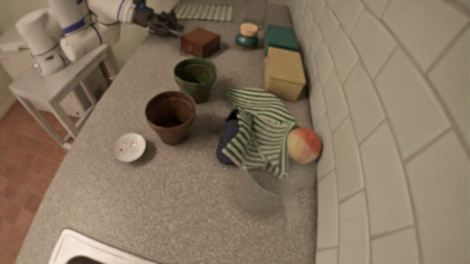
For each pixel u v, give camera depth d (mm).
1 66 1711
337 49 381
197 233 378
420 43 153
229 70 631
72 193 428
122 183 439
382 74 228
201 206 407
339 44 371
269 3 977
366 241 209
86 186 437
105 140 504
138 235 378
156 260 352
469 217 88
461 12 99
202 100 542
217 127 510
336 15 382
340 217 288
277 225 376
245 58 666
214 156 467
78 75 872
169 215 399
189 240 371
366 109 267
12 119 1851
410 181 160
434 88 137
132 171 454
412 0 156
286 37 607
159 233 380
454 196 104
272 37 604
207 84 480
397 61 195
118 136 508
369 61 262
